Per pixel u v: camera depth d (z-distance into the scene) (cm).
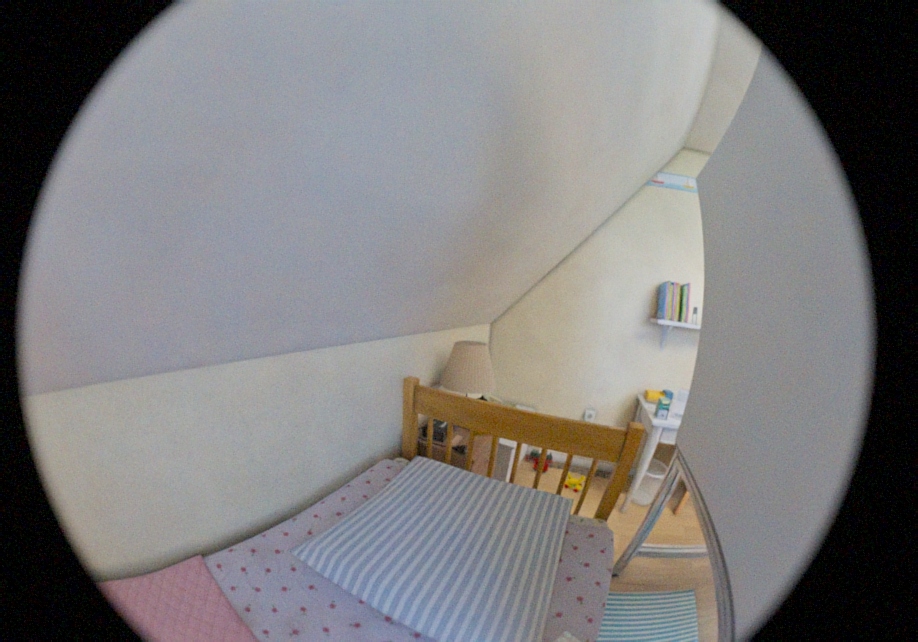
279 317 50.6
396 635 28.8
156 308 24.8
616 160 78.6
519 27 20.1
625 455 64.6
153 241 18.2
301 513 61.7
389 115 28.4
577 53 27.0
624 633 37.5
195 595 17.6
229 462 47.9
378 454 102.4
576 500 134.9
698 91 46.2
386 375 102.6
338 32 13.6
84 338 12.5
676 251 127.5
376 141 31.4
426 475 73.3
